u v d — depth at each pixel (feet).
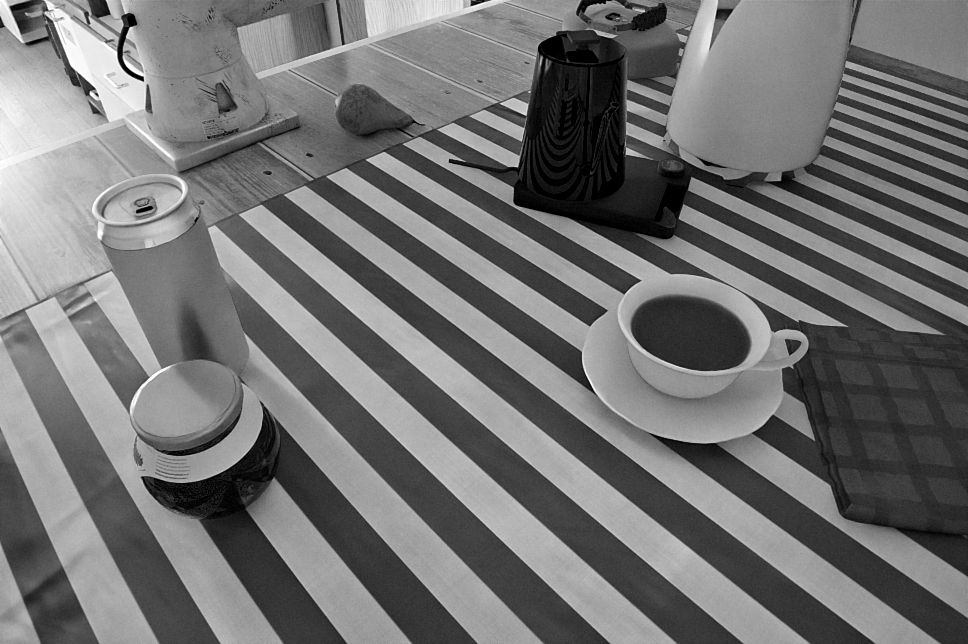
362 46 3.344
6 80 9.029
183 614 1.215
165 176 1.395
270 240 2.095
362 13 5.516
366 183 2.344
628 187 2.184
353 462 1.472
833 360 1.654
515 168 2.342
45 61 9.518
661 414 1.526
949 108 2.826
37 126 7.893
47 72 9.190
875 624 1.188
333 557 1.304
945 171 2.414
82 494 1.407
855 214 2.193
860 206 2.230
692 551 1.308
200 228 1.382
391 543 1.327
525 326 1.795
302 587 1.258
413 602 1.237
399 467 1.462
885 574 1.261
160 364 1.562
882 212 2.203
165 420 1.217
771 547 1.311
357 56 3.243
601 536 1.335
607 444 1.505
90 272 1.989
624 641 1.179
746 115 2.144
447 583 1.264
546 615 1.217
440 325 1.800
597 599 1.238
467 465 1.466
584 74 1.856
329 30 5.652
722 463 1.463
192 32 2.271
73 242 2.107
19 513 1.369
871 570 1.268
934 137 2.617
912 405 1.542
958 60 3.052
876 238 2.091
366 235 2.110
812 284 1.921
